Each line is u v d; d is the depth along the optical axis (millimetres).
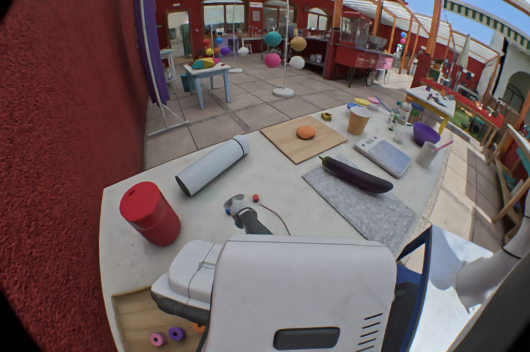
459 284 222
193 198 398
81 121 421
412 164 523
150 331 149
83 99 446
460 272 252
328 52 3114
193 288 92
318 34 3731
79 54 380
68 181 283
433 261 315
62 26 199
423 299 244
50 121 224
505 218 686
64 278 125
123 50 1192
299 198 414
